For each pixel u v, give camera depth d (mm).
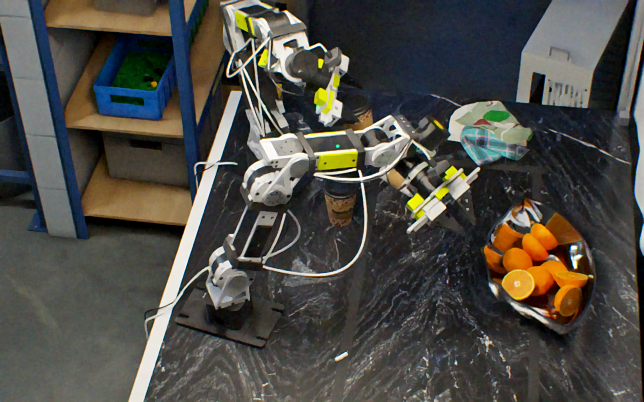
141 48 3889
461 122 3093
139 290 3864
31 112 3675
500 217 2848
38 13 3412
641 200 2850
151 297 3841
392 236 2806
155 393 2477
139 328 3746
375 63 4738
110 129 3683
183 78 3493
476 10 5002
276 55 2539
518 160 2997
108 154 4002
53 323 3764
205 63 3918
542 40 3900
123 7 3491
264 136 2810
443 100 3175
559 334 2580
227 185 2942
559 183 2933
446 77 4666
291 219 2852
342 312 2635
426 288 2684
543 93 3922
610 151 3018
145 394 2475
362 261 2748
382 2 5052
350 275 2716
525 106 3154
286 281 2705
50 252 3994
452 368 2516
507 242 2734
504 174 2959
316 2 5057
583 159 2997
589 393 2461
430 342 2569
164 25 3420
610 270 2716
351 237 2805
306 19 4252
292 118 3128
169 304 2646
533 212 2768
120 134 3929
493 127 3033
